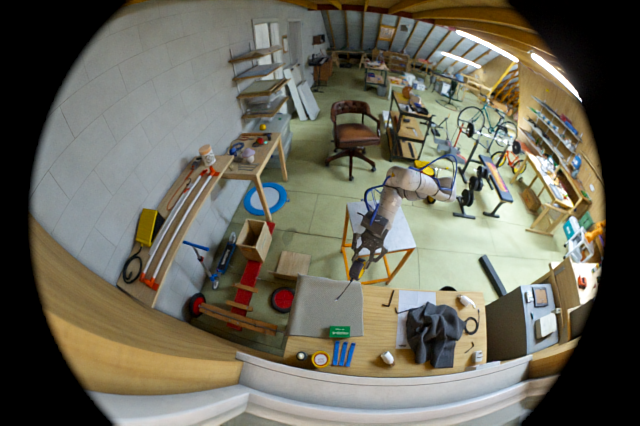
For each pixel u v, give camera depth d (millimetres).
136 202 1028
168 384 194
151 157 1096
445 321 806
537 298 790
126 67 627
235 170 1841
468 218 2301
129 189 952
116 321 204
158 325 462
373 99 4606
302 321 888
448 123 3988
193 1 800
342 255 2089
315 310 921
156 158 1146
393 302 923
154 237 1046
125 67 620
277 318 1718
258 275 1976
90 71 392
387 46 6399
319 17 4541
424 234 2194
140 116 898
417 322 808
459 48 4731
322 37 4782
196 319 1671
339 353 792
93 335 97
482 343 715
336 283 994
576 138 1605
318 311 917
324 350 804
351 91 4967
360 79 5821
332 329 841
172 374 210
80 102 422
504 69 3840
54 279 112
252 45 1924
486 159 2414
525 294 842
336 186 2680
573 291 571
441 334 745
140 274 907
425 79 6655
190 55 1113
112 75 557
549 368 229
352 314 901
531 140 3138
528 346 632
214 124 1744
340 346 812
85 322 104
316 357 739
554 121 2316
